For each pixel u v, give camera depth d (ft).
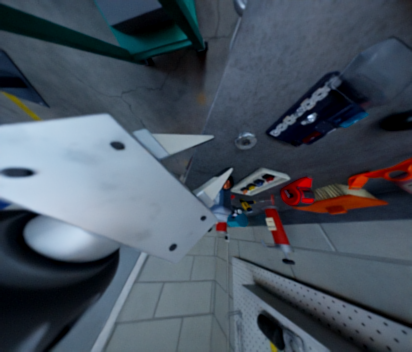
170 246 0.243
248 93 0.403
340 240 1.209
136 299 2.460
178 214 0.254
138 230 0.203
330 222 1.295
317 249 1.359
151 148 0.258
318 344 0.869
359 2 0.237
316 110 0.416
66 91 2.524
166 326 2.340
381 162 0.670
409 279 0.816
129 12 1.081
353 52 0.299
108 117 0.168
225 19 1.520
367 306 0.925
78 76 2.247
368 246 1.032
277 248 1.352
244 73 0.354
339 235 1.230
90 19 1.608
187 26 1.008
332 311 1.036
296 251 1.555
